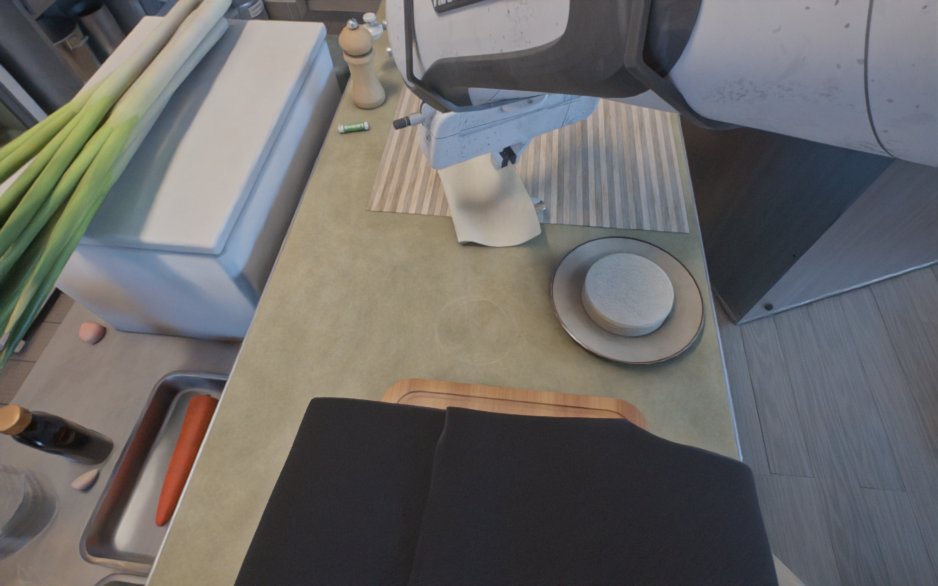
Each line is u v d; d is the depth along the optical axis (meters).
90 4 1.686
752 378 1.511
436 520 0.281
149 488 0.620
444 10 0.221
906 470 1.353
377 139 0.670
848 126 0.119
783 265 1.323
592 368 0.479
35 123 1.597
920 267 1.672
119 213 0.534
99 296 0.645
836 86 0.111
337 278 0.546
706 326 0.501
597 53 0.140
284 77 0.661
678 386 0.467
